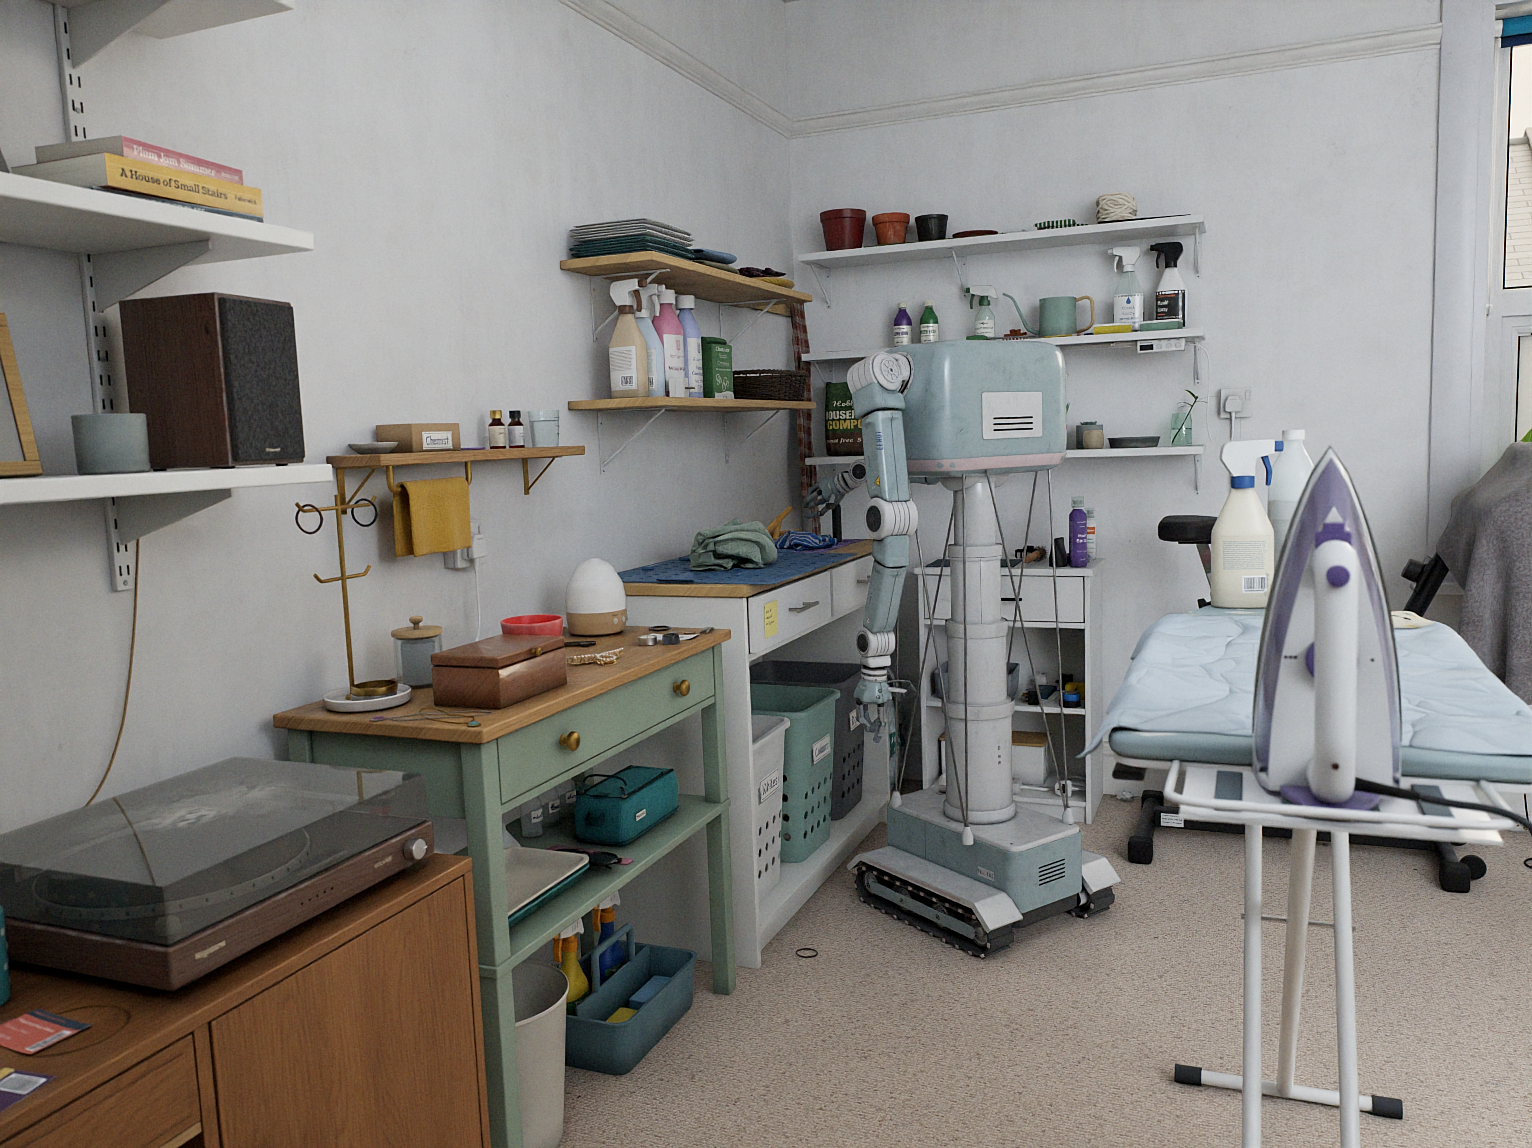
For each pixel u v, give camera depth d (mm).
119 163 1352
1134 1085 2092
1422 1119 1960
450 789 1718
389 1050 1453
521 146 2470
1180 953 2603
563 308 2626
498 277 2399
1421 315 3262
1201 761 1097
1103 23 3482
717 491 3391
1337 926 1547
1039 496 3719
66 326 1526
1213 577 1859
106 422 1382
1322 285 3346
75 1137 1062
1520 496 2699
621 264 2567
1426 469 3302
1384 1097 1975
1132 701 1223
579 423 2692
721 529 2756
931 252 3618
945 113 3680
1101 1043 2238
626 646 2276
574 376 2671
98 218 1314
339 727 1751
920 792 3044
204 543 1730
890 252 3587
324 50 1945
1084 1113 2013
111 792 1592
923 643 3591
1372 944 2612
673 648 2235
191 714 1712
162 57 1657
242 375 1491
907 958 2629
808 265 3917
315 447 1934
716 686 2412
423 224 2181
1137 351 3367
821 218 3740
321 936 1357
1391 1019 2286
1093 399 3621
